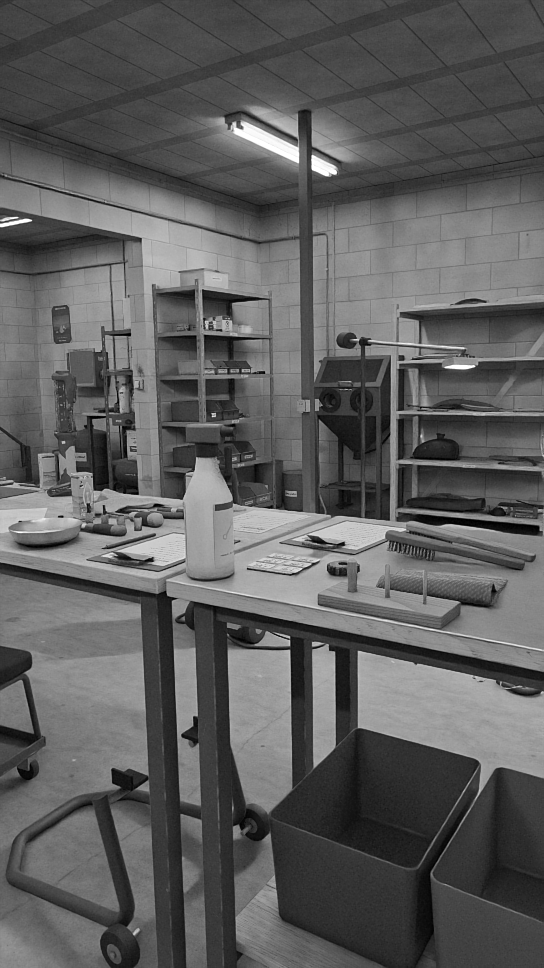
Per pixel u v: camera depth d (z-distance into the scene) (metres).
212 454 1.130
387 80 3.697
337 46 3.303
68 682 2.797
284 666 2.912
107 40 3.203
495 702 2.561
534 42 3.300
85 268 7.666
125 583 1.202
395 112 4.153
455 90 3.845
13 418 8.038
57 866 1.741
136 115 4.124
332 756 1.509
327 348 6.167
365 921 1.211
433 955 1.233
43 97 3.836
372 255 5.857
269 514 1.670
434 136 4.587
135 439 5.690
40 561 1.318
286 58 3.419
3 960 1.462
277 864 1.295
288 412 6.503
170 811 1.277
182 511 1.679
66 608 3.702
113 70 3.516
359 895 1.207
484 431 5.545
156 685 1.236
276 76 3.622
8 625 3.461
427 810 1.535
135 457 5.714
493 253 5.330
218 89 3.772
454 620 0.936
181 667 2.922
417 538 1.241
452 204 5.447
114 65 3.460
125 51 3.314
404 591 1.033
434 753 1.516
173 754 1.273
